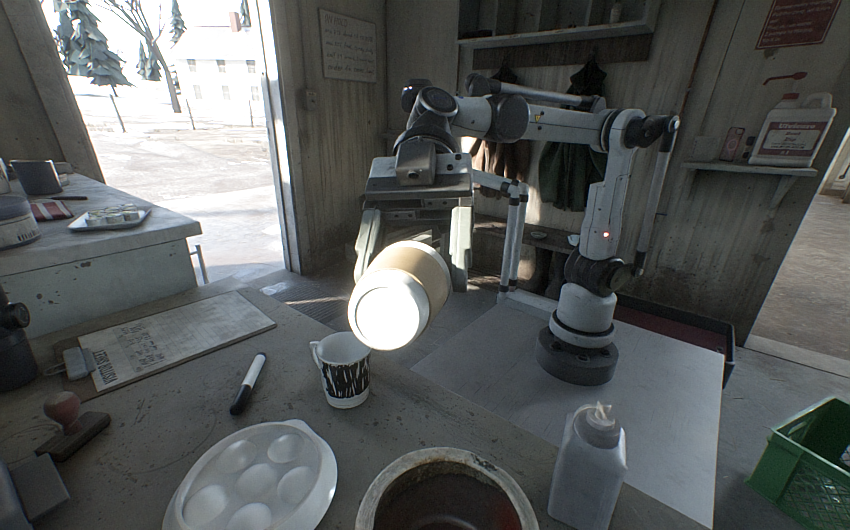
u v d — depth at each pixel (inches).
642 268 26.40
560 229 97.67
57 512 16.47
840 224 179.90
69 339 27.76
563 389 27.64
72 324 30.97
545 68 88.02
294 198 100.99
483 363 30.26
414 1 102.89
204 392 23.08
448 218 13.87
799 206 69.62
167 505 16.67
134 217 35.67
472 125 16.88
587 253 26.28
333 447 19.58
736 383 70.50
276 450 17.80
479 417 21.79
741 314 79.64
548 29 81.55
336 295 98.69
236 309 32.18
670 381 28.85
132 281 33.41
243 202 191.24
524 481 18.09
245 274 109.48
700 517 19.27
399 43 109.73
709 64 71.08
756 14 66.01
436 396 23.31
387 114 120.40
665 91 76.01
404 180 12.69
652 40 74.89
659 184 23.53
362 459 18.96
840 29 61.47
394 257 9.49
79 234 32.04
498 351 31.84
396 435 20.42
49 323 29.87
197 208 177.82
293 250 107.75
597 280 25.72
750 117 69.99
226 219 161.88
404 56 110.05
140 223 35.45
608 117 22.52
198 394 22.91
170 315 31.00
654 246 85.63
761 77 67.75
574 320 27.57
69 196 42.33
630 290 91.74
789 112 61.22
